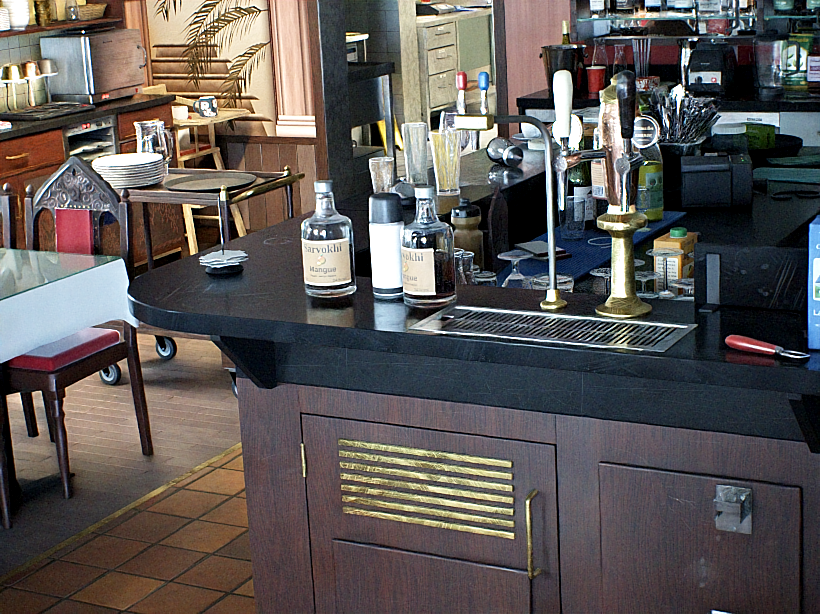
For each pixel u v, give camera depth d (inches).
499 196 149.04
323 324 111.83
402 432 121.61
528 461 116.88
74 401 240.94
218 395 239.95
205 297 121.47
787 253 107.72
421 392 119.89
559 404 114.48
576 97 274.69
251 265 131.41
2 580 177.02
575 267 150.23
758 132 205.72
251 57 332.53
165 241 320.24
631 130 102.56
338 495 126.02
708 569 111.51
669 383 109.93
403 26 458.18
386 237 117.59
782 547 108.41
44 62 299.84
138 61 316.98
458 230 142.69
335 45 328.63
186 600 169.48
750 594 110.43
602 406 112.85
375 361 121.20
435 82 476.24
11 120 292.40
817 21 263.24
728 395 108.05
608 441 113.31
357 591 126.91
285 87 330.32
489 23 578.69
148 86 344.81
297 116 330.65
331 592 128.76
